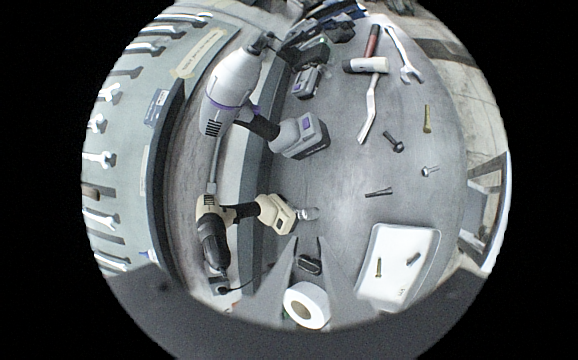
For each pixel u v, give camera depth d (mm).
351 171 234
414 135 142
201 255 286
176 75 148
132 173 117
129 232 91
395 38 97
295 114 378
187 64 156
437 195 108
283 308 272
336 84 268
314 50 275
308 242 288
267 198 328
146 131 136
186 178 261
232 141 353
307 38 296
